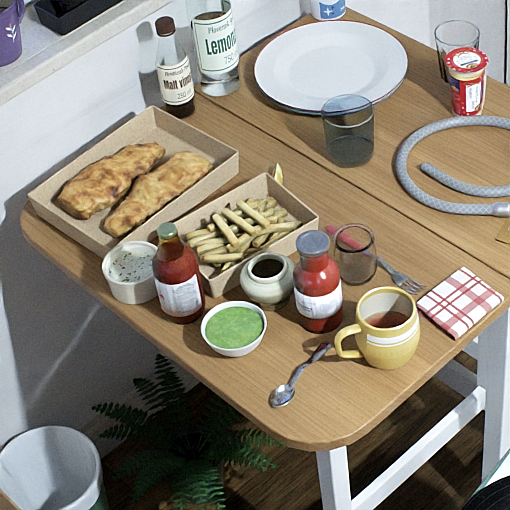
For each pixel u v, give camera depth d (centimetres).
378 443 255.1
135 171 203.3
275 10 233.1
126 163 204.4
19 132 202.8
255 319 176.9
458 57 202.6
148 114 212.0
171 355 179.8
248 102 217.0
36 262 220.3
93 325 239.5
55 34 200.2
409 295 169.7
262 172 203.8
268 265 184.1
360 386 171.2
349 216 194.6
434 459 250.8
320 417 168.1
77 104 209.1
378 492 218.4
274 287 177.5
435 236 189.8
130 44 211.1
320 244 169.2
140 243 188.3
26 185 209.7
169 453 241.6
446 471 248.5
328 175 201.7
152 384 250.1
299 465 253.2
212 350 178.3
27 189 210.3
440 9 271.0
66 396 243.8
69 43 197.9
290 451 255.8
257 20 230.9
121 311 185.4
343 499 207.8
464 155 202.1
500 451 220.0
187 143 210.1
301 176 202.2
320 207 196.7
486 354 223.6
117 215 196.0
